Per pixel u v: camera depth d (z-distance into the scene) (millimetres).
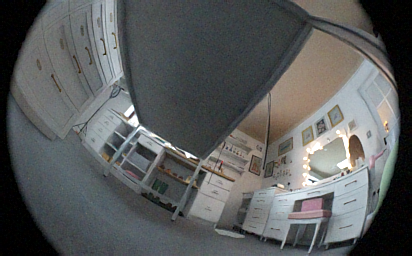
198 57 547
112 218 356
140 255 205
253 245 780
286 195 1201
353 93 844
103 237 177
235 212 2060
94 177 707
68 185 268
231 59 492
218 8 337
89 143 1507
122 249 182
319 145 1396
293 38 303
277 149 2662
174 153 1922
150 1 363
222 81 600
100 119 1787
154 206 1264
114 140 1905
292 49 313
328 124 1345
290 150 2167
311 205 692
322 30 157
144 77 806
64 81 383
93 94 699
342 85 1115
